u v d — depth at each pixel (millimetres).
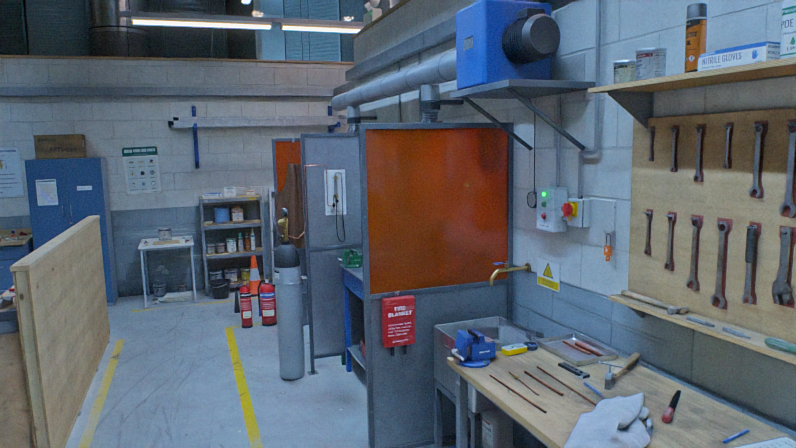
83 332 4299
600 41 2459
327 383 4432
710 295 2017
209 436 3629
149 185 7195
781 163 1734
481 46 2614
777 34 1733
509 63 2651
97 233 5270
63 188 6466
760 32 1786
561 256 2874
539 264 3055
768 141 1770
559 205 2775
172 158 7254
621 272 2470
